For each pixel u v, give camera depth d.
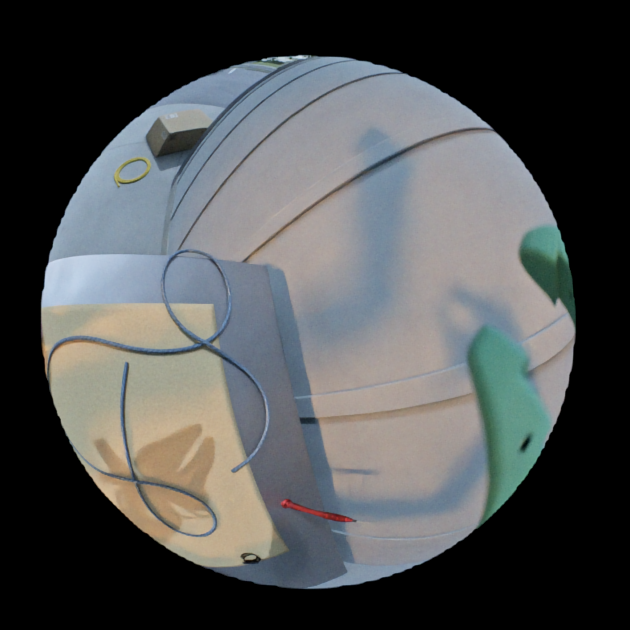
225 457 0.218
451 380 0.216
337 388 0.328
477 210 0.187
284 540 0.207
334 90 0.299
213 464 0.205
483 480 0.161
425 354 0.245
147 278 0.215
